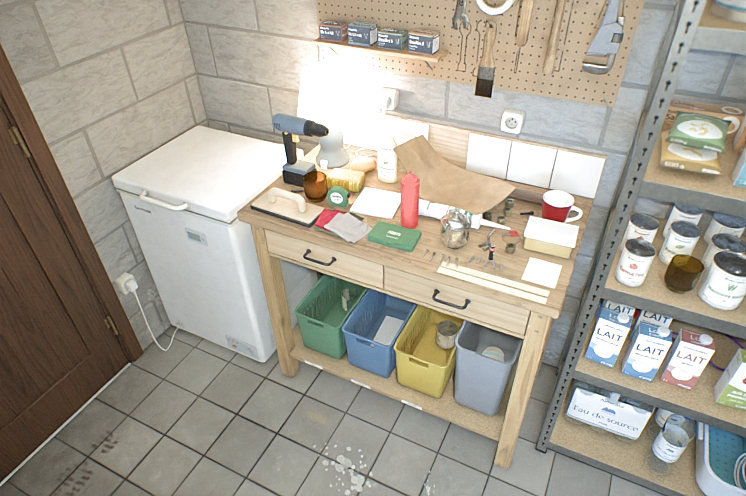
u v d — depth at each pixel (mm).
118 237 2079
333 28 1691
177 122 2196
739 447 1822
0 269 1693
